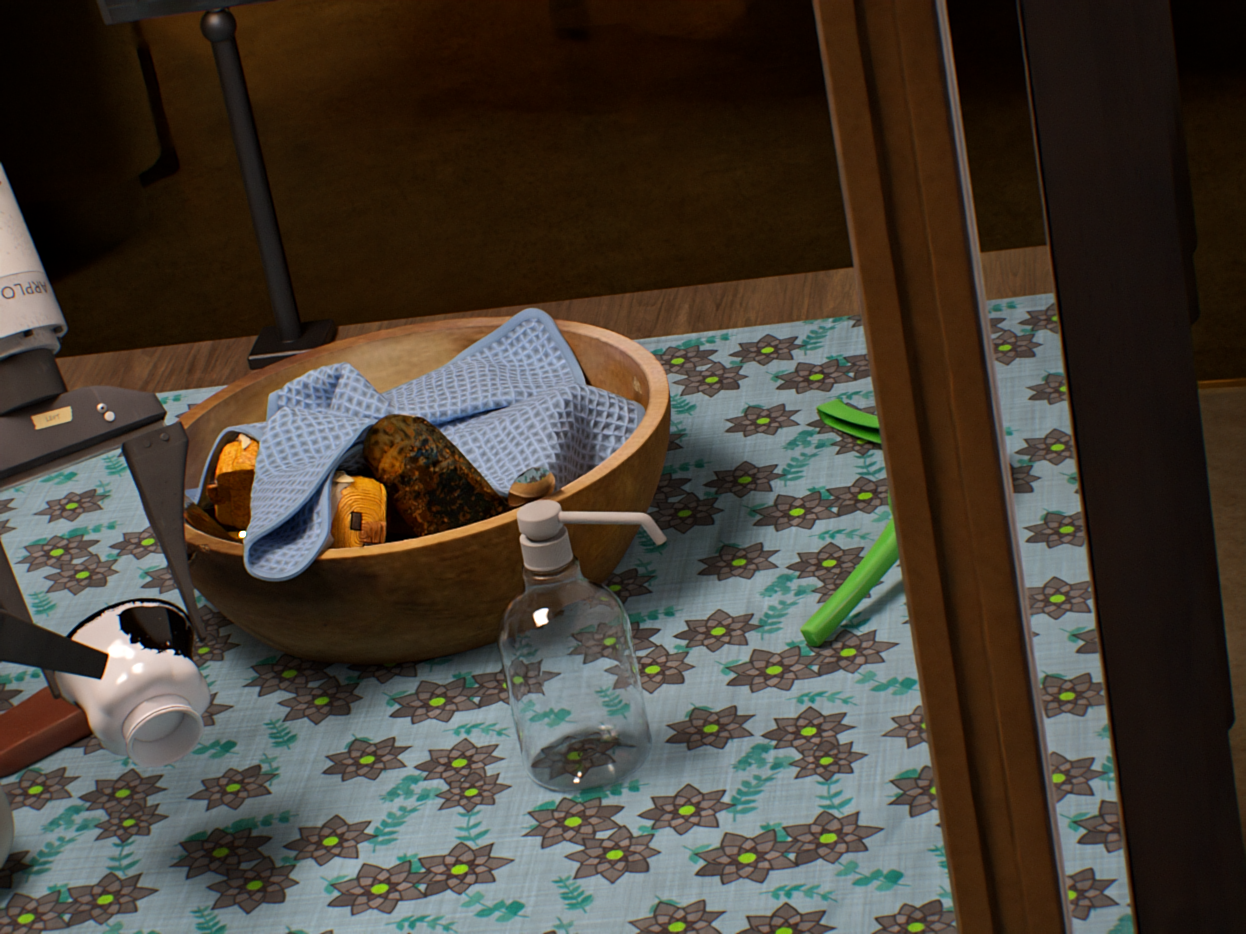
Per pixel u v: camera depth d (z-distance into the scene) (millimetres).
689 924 1989
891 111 896
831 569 2340
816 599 2306
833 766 2115
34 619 2481
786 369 2637
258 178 2766
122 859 2163
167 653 2059
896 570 2323
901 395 923
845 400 2570
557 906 2029
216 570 2297
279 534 2298
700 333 2724
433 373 2531
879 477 2449
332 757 2231
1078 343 954
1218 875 1588
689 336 2723
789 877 2014
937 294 909
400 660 2322
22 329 2069
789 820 2069
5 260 2077
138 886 2131
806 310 2731
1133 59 1604
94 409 2086
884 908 1969
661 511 2461
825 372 2620
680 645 2283
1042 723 985
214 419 2498
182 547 2088
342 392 2475
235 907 2090
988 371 919
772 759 2134
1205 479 2013
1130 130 1602
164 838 2177
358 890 2083
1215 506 3979
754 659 2249
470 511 2289
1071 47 951
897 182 904
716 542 2404
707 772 2134
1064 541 2318
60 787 2258
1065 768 2067
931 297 917
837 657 2232
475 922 2029
